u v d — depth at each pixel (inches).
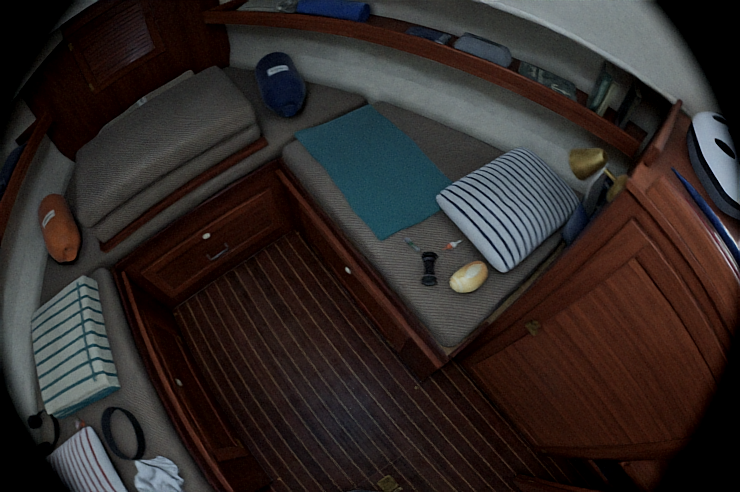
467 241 43.59
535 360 34.89
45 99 39.05
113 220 40.80
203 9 51.36
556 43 34.02
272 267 67.87
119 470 27.89
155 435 31.17
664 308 16.18
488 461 49.55
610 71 28.20
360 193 46.98
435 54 38.36
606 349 23.38
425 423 53.68
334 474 49.28
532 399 40.20
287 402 55.46
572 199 43.24
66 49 35.79
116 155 40.69
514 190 41.82
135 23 43.58
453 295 40.12
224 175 50.19
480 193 42.03
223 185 51.14
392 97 57.43
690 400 15.13
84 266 41.86
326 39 53.19
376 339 61.13
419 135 52.71
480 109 50.86
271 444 51.60
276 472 49.06
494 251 39.72
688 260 13.23
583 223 31.46
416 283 41.00
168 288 56.79
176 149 41.27
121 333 37.58
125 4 38.59
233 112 43.69
